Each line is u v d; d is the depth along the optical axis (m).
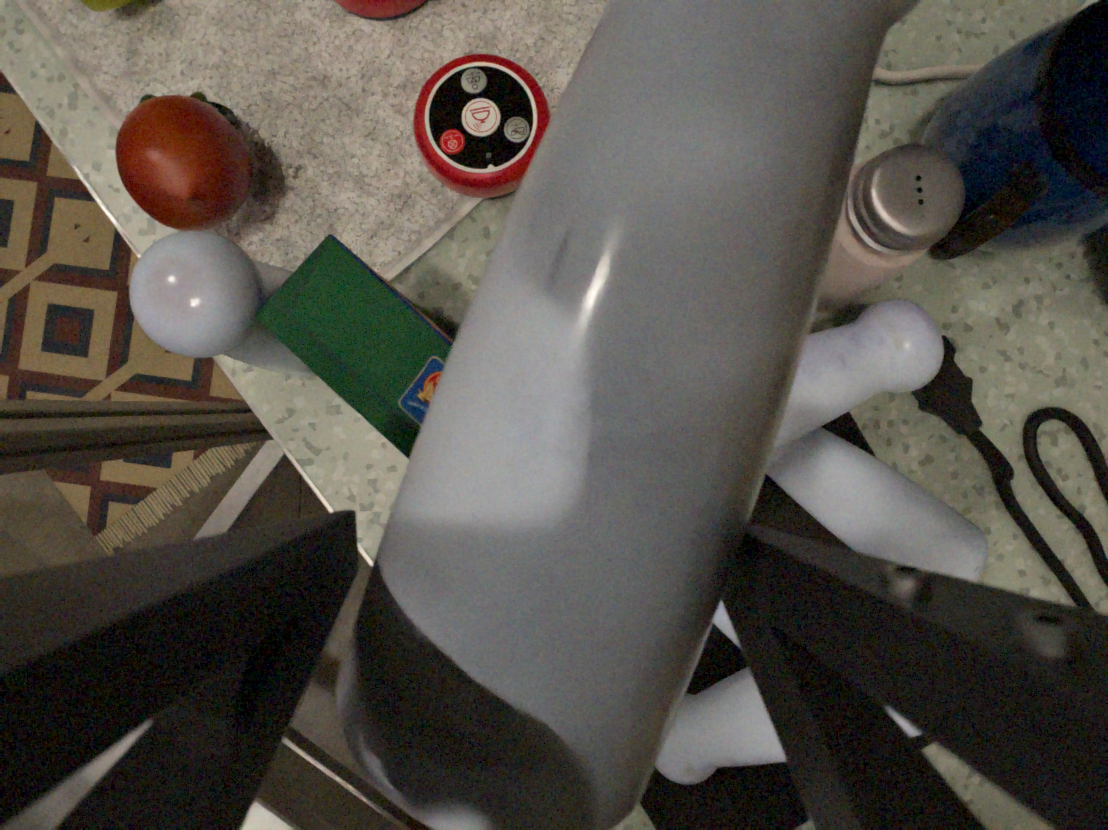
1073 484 0.364
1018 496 0.364
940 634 0.054
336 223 0.352
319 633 0.089
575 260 0.072
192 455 1.240
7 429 0.468
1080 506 0.364
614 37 0.075
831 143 0.073
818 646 0.073
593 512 0.071
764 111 0.069
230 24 0.342
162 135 0.284
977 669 0.050
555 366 0.072
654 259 0.070
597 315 0.071
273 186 0.351
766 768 0.357
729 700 0.301
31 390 1.233
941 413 0.348
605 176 0.072
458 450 0.077
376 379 0.225
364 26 0.352
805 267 0.075
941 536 0.314
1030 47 0.268
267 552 0.072
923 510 0.317
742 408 0.074
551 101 0.353
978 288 0.363
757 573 0.089
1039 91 0.256
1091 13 0.254
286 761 0.370
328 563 0.090
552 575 0.072
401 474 0.357
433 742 0.076
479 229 0.357
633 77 0.072
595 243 0.071
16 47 0.352
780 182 0.071
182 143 0.285
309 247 0.351
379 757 0.079
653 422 0.071
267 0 0.349
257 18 0.346
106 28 0.349
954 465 0.363
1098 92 0.313
